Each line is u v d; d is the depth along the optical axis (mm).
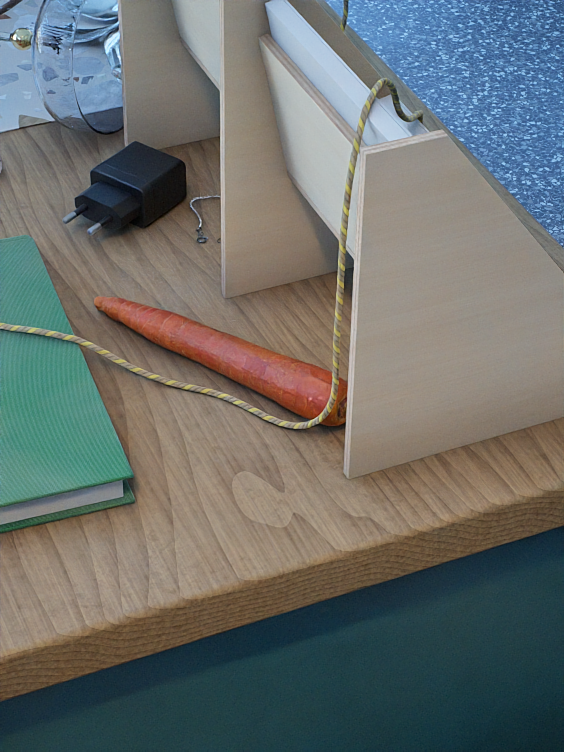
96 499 846
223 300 980
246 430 894
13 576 812
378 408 844
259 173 937
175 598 803
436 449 880
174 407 907
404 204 772
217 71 1002
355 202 841
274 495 857
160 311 939
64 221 1012
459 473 871
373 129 785
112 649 801
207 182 1073
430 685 957
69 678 801
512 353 860
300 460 877
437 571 899
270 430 894
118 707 860
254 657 880
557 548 929
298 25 850
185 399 913
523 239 816
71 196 1059
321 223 976
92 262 1006
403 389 844
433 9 3230
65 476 838
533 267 830
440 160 766
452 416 870
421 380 845
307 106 851
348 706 937
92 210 1022
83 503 844
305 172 908
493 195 791
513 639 963
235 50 884
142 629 801
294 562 822
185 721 888
